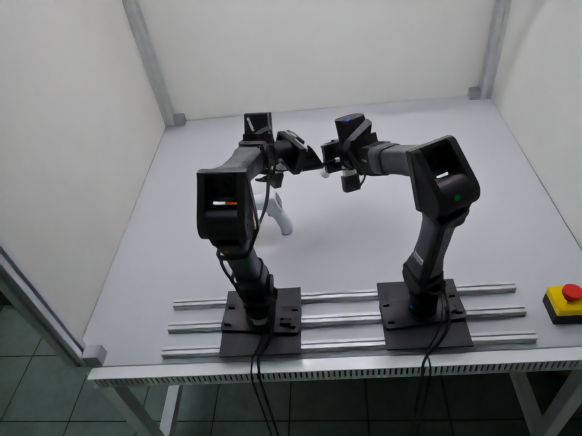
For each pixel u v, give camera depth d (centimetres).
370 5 154.0
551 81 126.5
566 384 119.1
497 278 113.4
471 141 155.2
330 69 170.1
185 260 129.6
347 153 102.2
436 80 172.5
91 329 115.7
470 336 99.9
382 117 171.9
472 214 130.3
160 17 157.8
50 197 104.9
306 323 108.1
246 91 176.9
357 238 128.4
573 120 116.6
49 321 95.1
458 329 101.5
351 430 169.1
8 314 227.4
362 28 159.4
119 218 138.6
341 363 101.9
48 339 99.8
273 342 104.3
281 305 110.2
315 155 114.4
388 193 140.7
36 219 99.3
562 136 122.6
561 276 111.8
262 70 170.8
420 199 79.3
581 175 114.7
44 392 194.1
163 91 173.1
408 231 128.2
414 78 172.1
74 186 115.1
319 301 113.4
